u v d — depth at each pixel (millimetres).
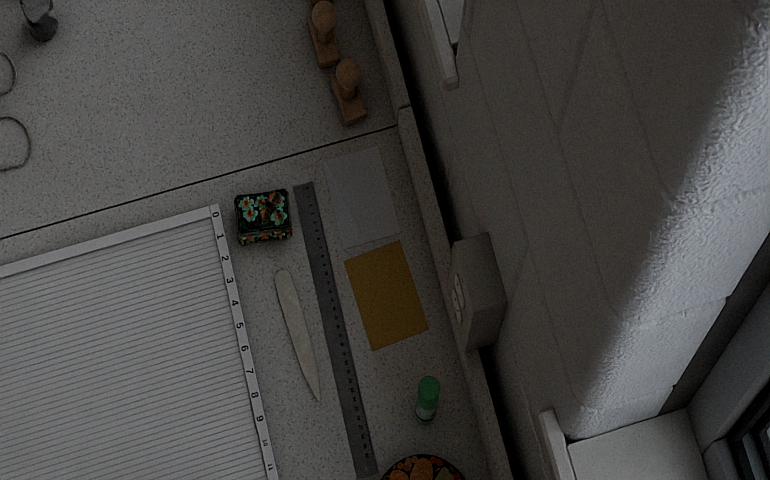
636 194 1015
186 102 1779
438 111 1688
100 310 1675
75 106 1772
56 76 1785
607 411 1336
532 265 1380
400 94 1747
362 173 1753
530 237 1362
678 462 1393
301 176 1750
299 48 1810
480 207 1563
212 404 1641
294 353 1672
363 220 1732
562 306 1295
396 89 1749
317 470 1626
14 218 1719
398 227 1730
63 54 1796
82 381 1646
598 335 1196
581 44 1083
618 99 1011
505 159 1398
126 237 1703
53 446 1619
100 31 1809
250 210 1702
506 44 1298
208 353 1662
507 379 1613
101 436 1624
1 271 1684
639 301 1099
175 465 1616
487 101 1435
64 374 1648
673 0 867
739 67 807
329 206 1737
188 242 1708
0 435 1621
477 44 1414
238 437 1629
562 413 1383
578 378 1293
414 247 1723
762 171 933
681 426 1405
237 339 1669
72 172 1742
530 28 1205
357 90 1773
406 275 1710
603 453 1393
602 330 1182
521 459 1629
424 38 1689
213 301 1684
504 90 1342
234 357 1661
